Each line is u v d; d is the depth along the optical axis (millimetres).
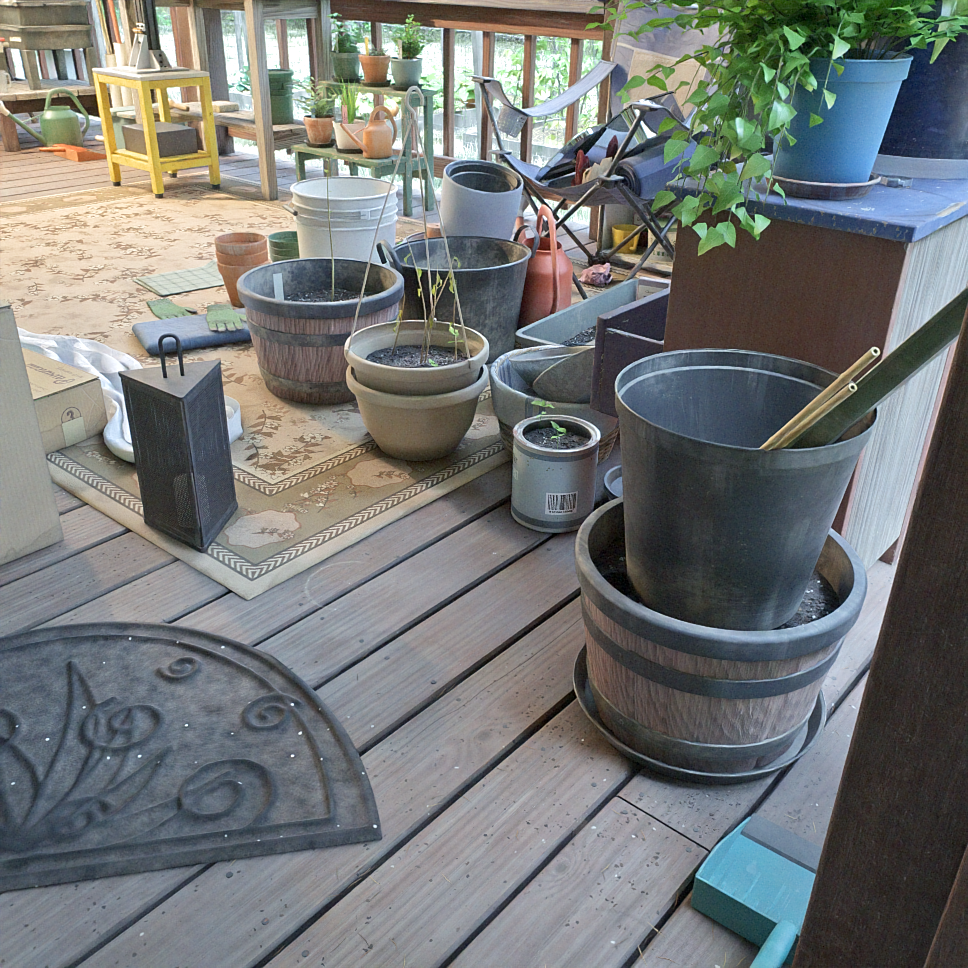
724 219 1339
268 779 1227
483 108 3970
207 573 1642
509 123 2934
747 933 1048
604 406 1623
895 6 1228
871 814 645
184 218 3801
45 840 1140
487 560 1703
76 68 5805
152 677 1404
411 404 1886
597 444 1755
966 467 524
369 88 3824
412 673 1430
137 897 1085
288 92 4123
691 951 1039
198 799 1197
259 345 2228
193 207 3965
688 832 1180
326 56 4084
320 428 2148
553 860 1140
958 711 578
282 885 1101
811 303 1301
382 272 2378
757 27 1223
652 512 1146
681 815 1203
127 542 1730
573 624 1544
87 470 1950
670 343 1467
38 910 1068
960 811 601
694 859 1145
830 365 1315
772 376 1281
